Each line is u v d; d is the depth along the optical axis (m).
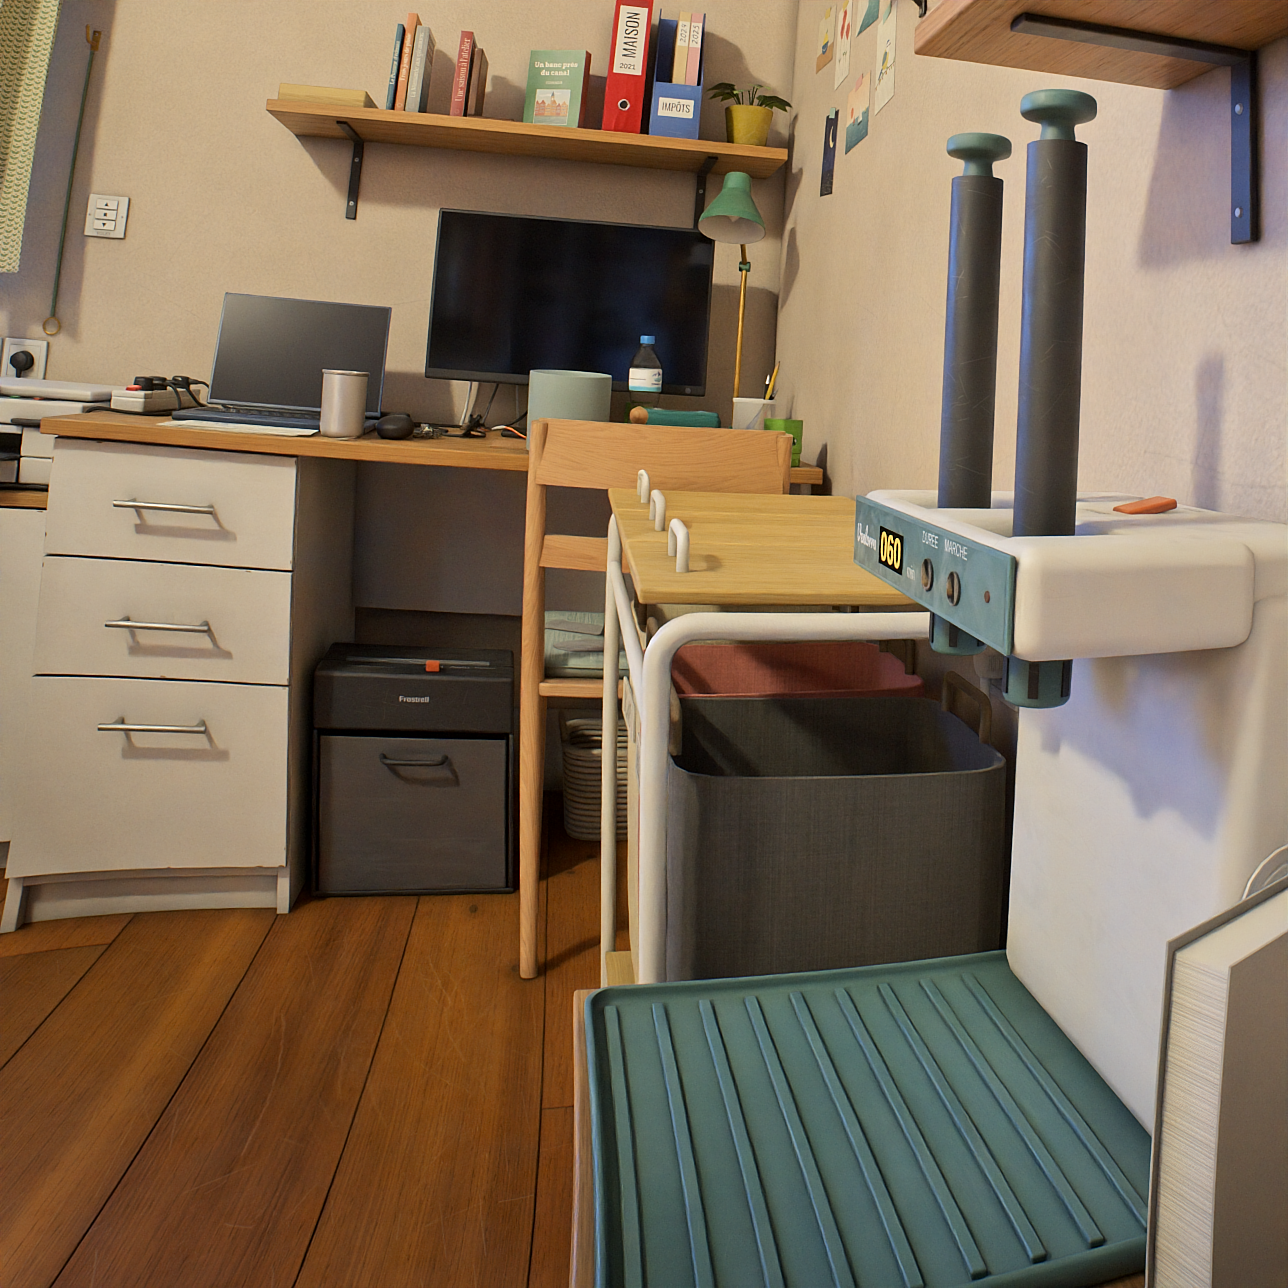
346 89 1.970
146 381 1.708
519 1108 1.101
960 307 0.672
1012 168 1.168
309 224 2.119
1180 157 0.840
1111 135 0.955
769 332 2.399
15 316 1.903
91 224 1.964
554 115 2.230
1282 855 0.499
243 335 1.871
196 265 2.034
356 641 2.046
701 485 1.526
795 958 0.772
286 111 1.916
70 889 1.387
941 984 0.689
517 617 2.156
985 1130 0.529
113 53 2.020
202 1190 0.961
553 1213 0.956
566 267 2.122
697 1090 0.549
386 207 2.175
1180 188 0.836
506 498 2.110
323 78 2.160
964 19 0.716
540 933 1.511
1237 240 0.742
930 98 1.468
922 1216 0.463
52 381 1.828
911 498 0.692
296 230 2.109
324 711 1.565
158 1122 1.039
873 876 0.802
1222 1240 0.275
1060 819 0.656
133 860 1.388
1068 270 0.565
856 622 0.801
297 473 1.551
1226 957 0.297
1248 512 0.711
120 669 1.418
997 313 0.679
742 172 2.148
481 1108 1.094
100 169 1.989
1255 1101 0.290
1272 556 0.521
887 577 0.640
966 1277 0.429
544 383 1.681
